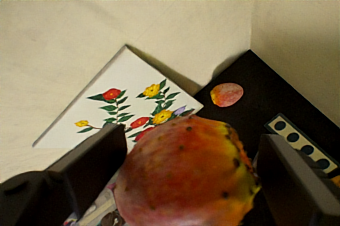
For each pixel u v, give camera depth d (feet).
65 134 0.760
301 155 0.190
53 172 0.165
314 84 0.895
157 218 0.183
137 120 1.000
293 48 0.821
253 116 1.220
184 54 0.852
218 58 1.127
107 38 0.526
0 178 0.811
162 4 0.540
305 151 1.029
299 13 0.634
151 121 1.106
